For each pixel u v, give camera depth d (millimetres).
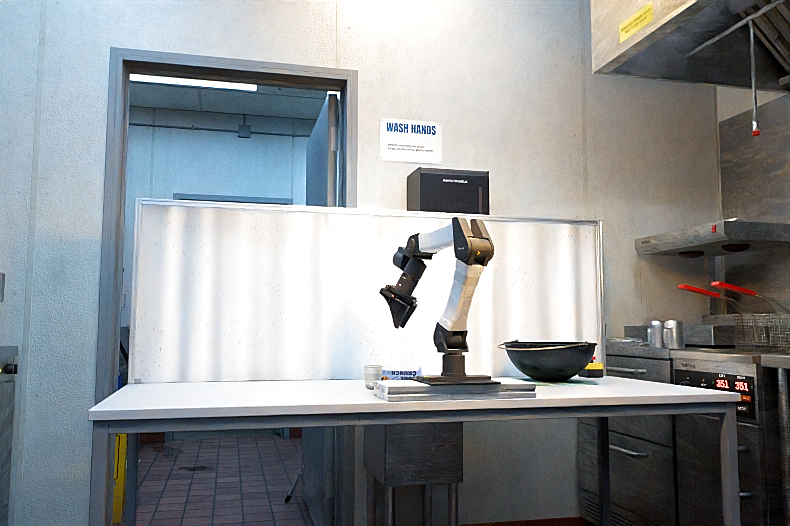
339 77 3013
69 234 2698
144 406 1600
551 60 3284
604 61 2582
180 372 2298
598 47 2628
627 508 2710
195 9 2896
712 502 2233
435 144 3098
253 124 6115
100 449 1534
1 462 2446
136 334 2241
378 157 3032
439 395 1751
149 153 5878
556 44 3298
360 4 3076
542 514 3068
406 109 3084
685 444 2372
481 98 3178
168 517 3481
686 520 2356
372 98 3050
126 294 5732
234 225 2369
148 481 4277
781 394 2006
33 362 2626
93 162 2743
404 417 1721
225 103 5805
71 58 2758
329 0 3042
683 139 3424
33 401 2614
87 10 2790
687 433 2363
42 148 2702
